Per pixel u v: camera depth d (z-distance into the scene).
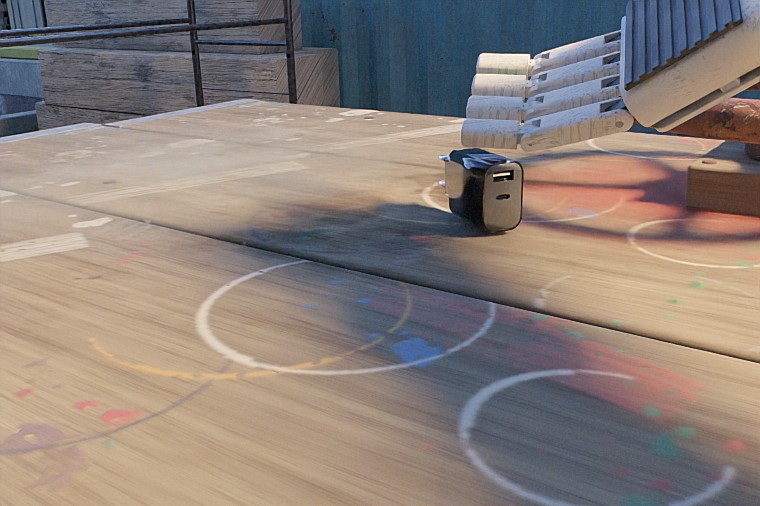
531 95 0.425
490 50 3.285
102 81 3.814
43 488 0.242
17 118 5.131
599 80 0.398
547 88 0.419
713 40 0.339
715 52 0.339
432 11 3.393
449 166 0.489
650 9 0.387
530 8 3.167
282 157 0.691
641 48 0.371
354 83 3.774
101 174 0.646
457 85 3.458
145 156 0.711
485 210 0.459
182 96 3.508
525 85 0.427
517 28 3.223
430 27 3.421
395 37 3.554
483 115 0.417
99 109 3.890
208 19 3.501
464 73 3.423
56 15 4.145
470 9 3.323
